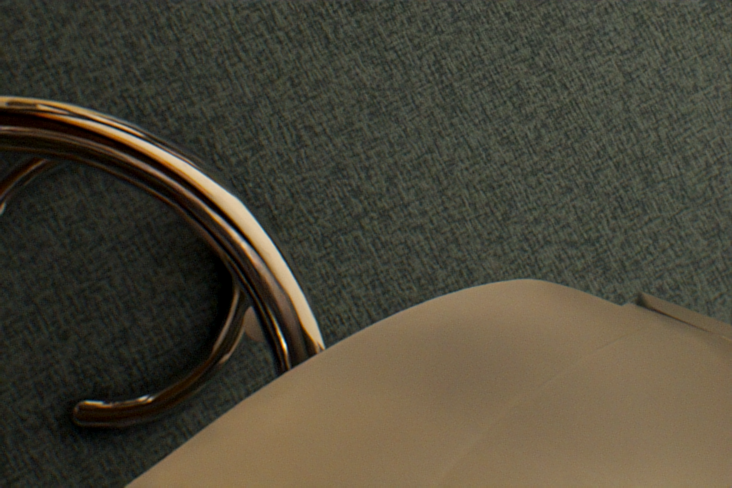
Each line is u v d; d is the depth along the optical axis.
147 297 0.220
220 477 0.065
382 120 0.233
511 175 0.238
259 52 0.228
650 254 0.243
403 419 0.071
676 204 0.245
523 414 0.074
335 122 0.230
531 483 0.067
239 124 0.226
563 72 0.242
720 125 0.249
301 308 0.133
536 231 0.238
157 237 0.221
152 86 0.223
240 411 0.073
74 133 0.128
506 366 0.080
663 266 0.243
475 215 0.235
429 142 0.234
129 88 0.222
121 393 0.217
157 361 0.219
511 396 0.076
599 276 0.240
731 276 0.246
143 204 0.221
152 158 0.130
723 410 0.085
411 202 0.232
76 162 0.130
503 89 0.239
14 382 0.213
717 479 0.073
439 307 0.092
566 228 0.239
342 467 0.066
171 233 0.222
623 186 0.243
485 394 0.075
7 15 0.218
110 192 0.220
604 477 0.069
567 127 0.241
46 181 0.217
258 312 0.133
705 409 0.083
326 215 0.229
